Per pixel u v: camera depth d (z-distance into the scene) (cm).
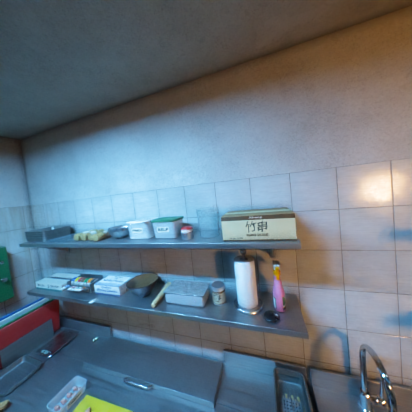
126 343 123.9
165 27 65.8
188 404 86.7
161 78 93.9
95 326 138.9
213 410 83.2
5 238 140.1
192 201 104.7
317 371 87.8
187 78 96.2
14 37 63.5
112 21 61.5
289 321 72.6
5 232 140.4
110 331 134.7
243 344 101.7
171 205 109.6
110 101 110.2
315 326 88.3
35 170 150.3
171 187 108.5
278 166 87.7
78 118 127.3
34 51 69.9
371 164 75.6
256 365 98.0
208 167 99.7
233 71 90.9
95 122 124.1
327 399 82.8
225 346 105.6
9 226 142.9
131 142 115.5
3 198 141.0
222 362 106.0
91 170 129.1
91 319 142.8
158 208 112.9
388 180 74.2
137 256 121.8
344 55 75.5
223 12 62.6
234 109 92.3
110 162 122.7
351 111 76.4
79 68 81.0
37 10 55.7
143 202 116.3
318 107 80.2
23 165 154.6
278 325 71.2
